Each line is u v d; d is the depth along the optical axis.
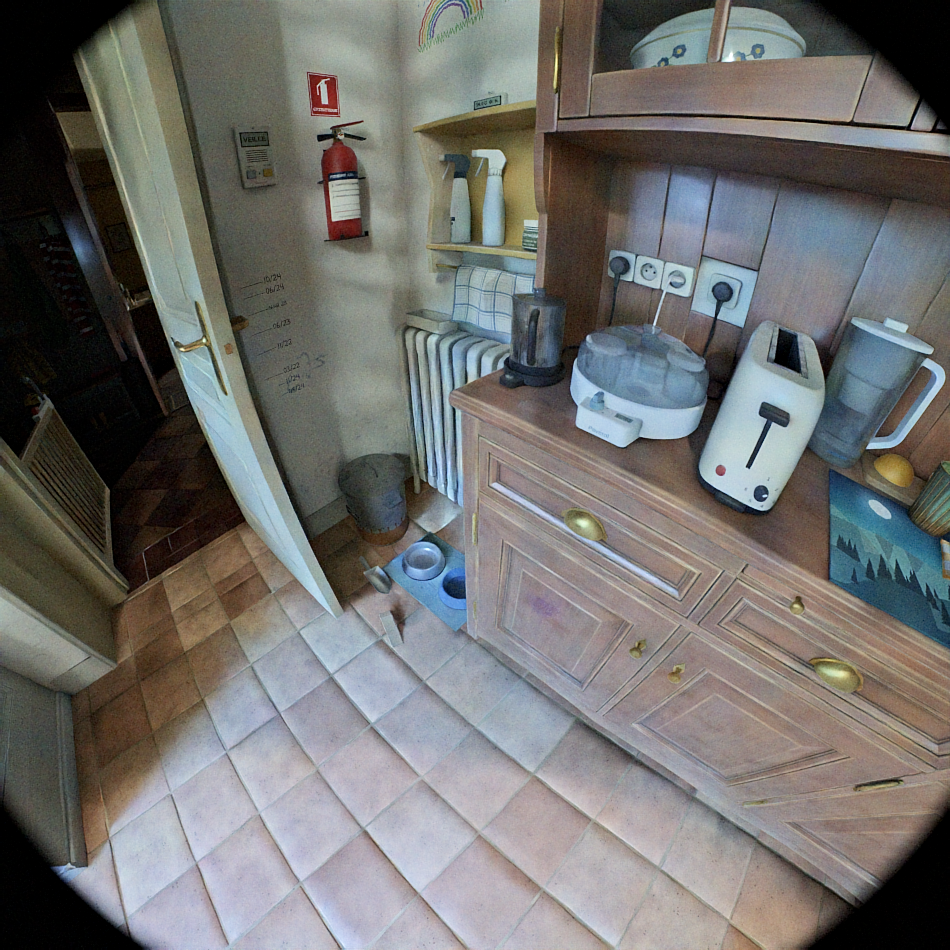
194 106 0.541
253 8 0.493
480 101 0.718
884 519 0.375
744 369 0.350
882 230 0.357
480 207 0.935
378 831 0.698
